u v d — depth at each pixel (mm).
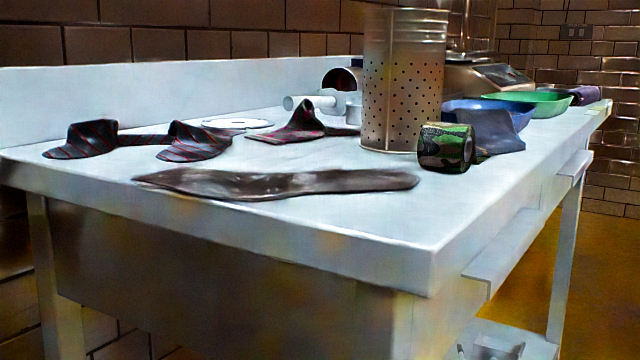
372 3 1590
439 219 455
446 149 597
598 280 2520
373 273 420
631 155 3349
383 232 422
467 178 592
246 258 535
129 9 896
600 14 3288
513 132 794
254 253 528
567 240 1526
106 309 676
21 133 720
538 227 800
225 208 488
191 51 1024
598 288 2437
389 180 560
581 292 2396
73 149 693
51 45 793
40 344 846
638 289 2433
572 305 2276
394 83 691
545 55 3493
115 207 570
